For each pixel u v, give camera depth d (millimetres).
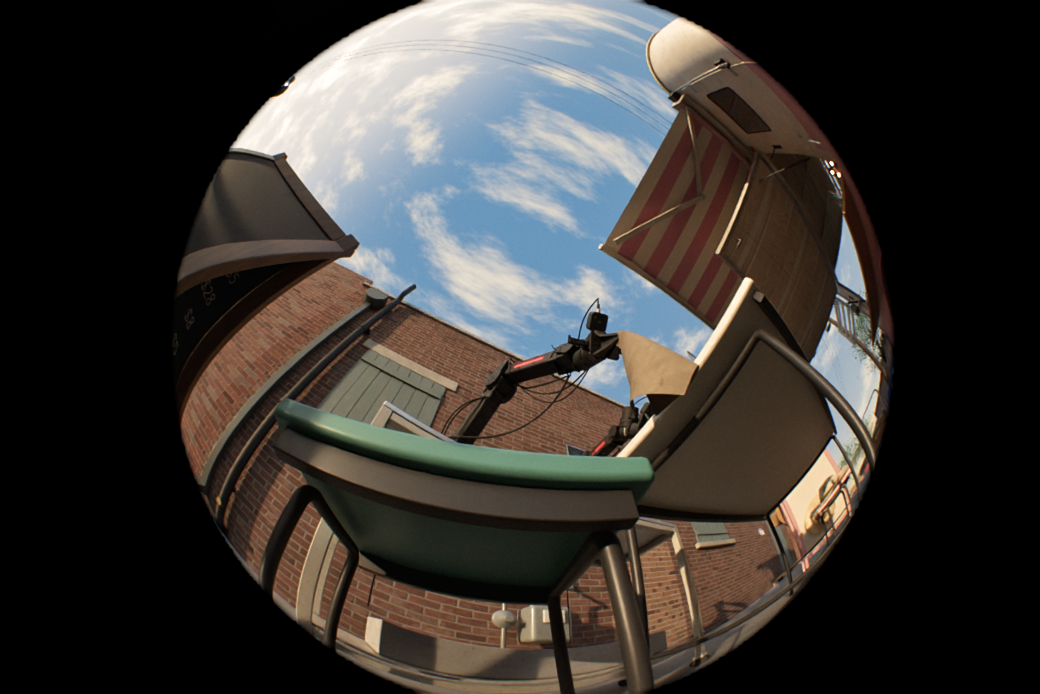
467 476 189
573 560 220
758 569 2073
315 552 222
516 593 289
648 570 1940
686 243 1617
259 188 260
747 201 1275
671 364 366
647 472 199
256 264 218
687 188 1464
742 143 1188
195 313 145
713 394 478
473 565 267
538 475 191
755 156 1122
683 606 1518
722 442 566
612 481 194
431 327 3905
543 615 1076
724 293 1749
